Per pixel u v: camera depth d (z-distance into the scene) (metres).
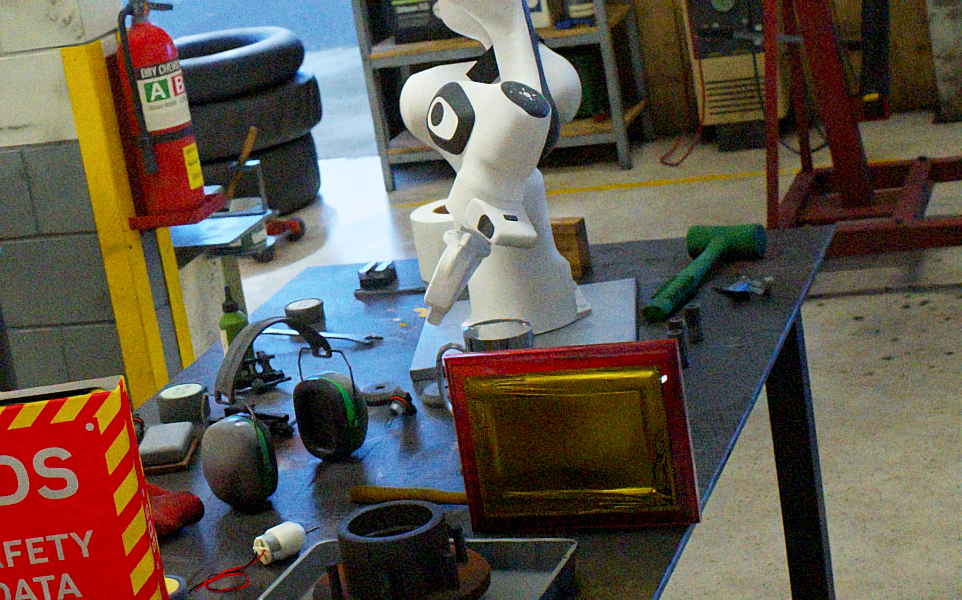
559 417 2.378
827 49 5.928
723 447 2.549
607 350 2.343
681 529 2.339
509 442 2.410
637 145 8.004
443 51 7.867
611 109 7.638
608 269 3.392
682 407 2.321
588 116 7.882
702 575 4.227
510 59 2.890
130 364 4.701
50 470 2.237
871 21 5.859
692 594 4.152
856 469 4.573
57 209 4.698
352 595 2.236
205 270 5.708
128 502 2.231
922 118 7.495
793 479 3.360
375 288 3.566
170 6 4.708
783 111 7.499
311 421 2.814
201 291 5.674
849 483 4.508
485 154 2.733
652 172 7.553
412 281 3.561
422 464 2.714
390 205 7.874
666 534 2.334
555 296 3.092
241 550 2.555
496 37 2.913
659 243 3.476
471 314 3.213
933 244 5.598
